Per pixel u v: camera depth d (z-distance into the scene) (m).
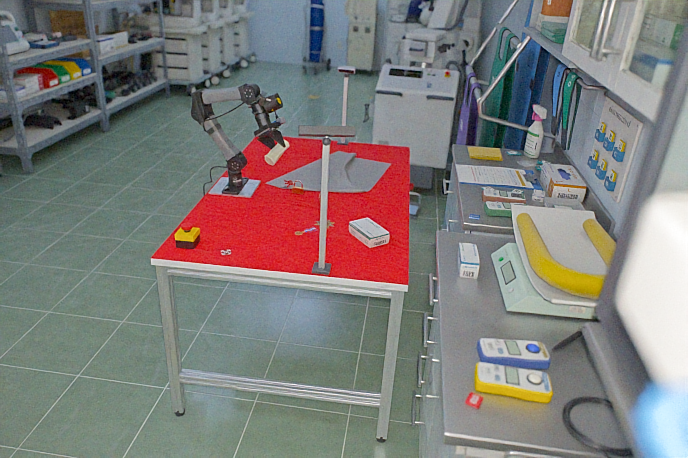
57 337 2.621
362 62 8.426
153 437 2.120
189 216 2.182
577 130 2.336
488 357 1.247
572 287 1.336
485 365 1.215
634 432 0.693
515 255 1.614
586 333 0.892
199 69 6.947
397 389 2.417
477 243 1.799
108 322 2.742
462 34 5.718
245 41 8.594
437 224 3.928
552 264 1.383
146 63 6.487
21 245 3.379
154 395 2.316
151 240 3.515
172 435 2.133
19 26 5.017
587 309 1.419
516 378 1.180
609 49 1.117
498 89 2.892
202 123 2.324
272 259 1.912
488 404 1.151
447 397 1.163
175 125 5.750
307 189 2.460
